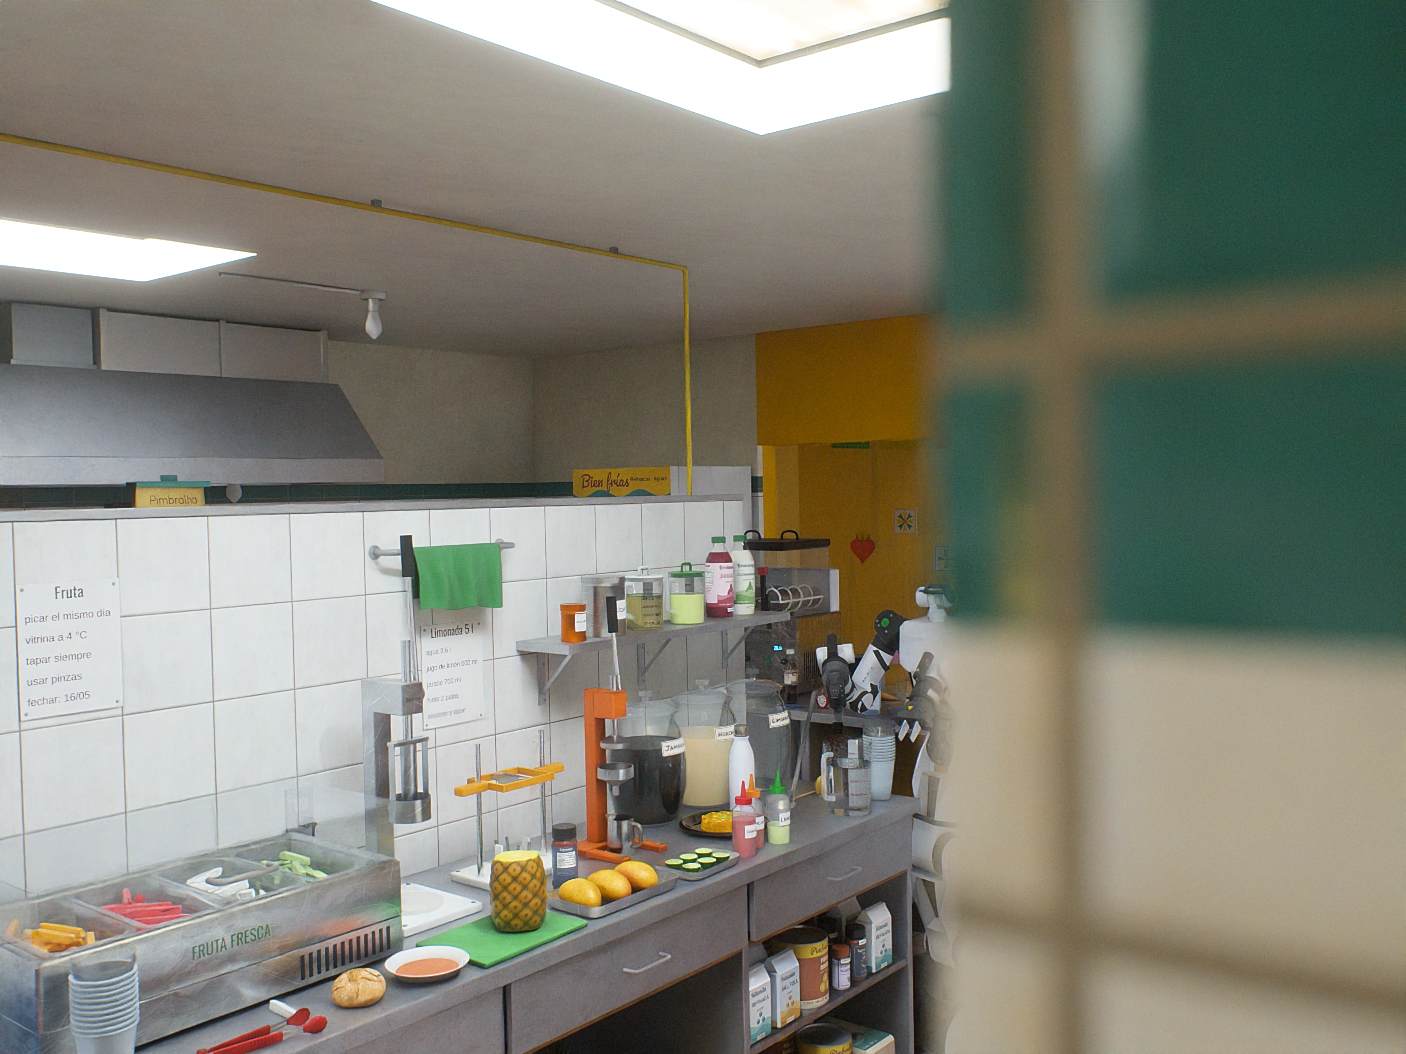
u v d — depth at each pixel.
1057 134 0.086
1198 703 0.081
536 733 3.488
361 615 3.042
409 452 6.570
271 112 2.535
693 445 6.517
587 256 4.142
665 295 4.997
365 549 3.051
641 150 2.873
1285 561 0.077
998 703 0.090
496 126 2.663
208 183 3.091
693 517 4.012
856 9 2.488
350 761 3.019
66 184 3.073
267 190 3.042
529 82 2.383
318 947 2.436
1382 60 0.073
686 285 4.254
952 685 0.092
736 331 6.171
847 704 4.385
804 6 2.468
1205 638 0.081
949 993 0.093
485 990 2.490
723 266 4.377
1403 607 0.074
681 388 6.553
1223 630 0.080
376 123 2.624
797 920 3.339
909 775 5.801
